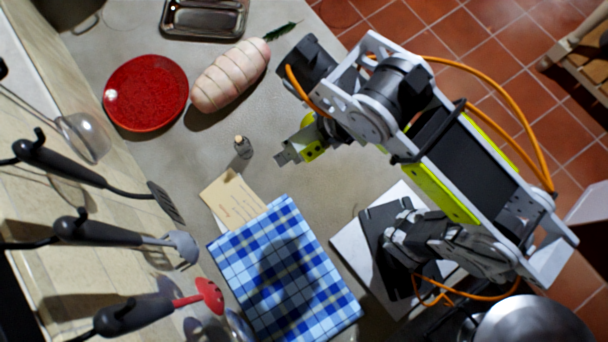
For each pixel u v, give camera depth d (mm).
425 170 326
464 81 1928
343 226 835
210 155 887
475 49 1980
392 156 360
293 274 803
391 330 774
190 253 502
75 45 978
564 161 1801
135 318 283
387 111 309
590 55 1739
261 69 896
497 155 344
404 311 770
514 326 637
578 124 1852
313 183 864
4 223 324
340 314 774
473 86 1919
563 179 1776
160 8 1006
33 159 293
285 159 529
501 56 1965
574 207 1714
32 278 311
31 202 379
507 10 2044
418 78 308
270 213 837
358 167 873
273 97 927
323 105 372
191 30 983
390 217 814
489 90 1913
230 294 799
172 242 477
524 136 1839
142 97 918
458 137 337
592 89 1735
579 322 647
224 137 899
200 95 843
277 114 914
